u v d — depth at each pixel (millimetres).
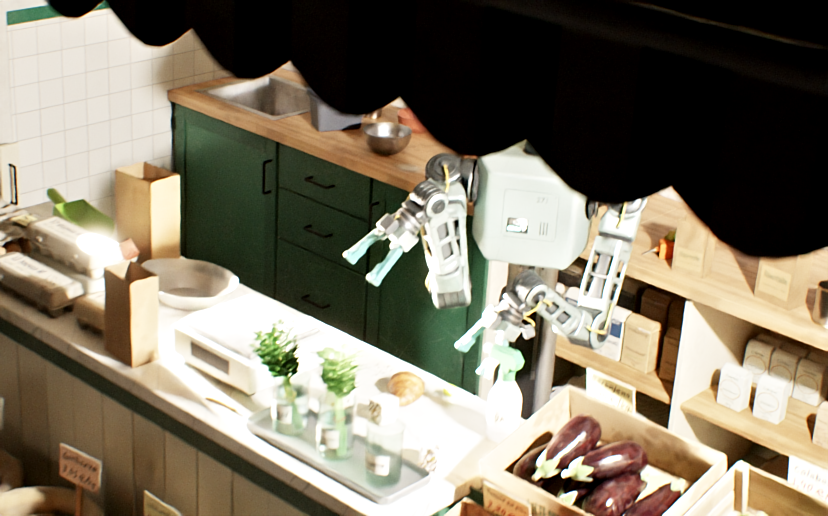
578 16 1189
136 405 3556
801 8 1101
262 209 5557
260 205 5559
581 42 1212
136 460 3658
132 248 4046
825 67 1055
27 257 3921
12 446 4071
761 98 1112
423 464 3184
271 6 1456
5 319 3879
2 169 5202
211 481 3458
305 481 3137
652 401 4851
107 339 3600
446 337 5060
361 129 5429
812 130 1089
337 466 3180
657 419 4785
